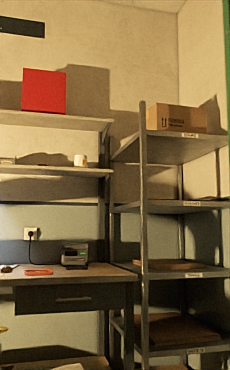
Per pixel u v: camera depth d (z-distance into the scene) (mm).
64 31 2551
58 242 2355
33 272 1654
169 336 1838
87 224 2421
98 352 2282
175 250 2568
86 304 1626
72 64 2536
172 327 2013
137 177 2560
